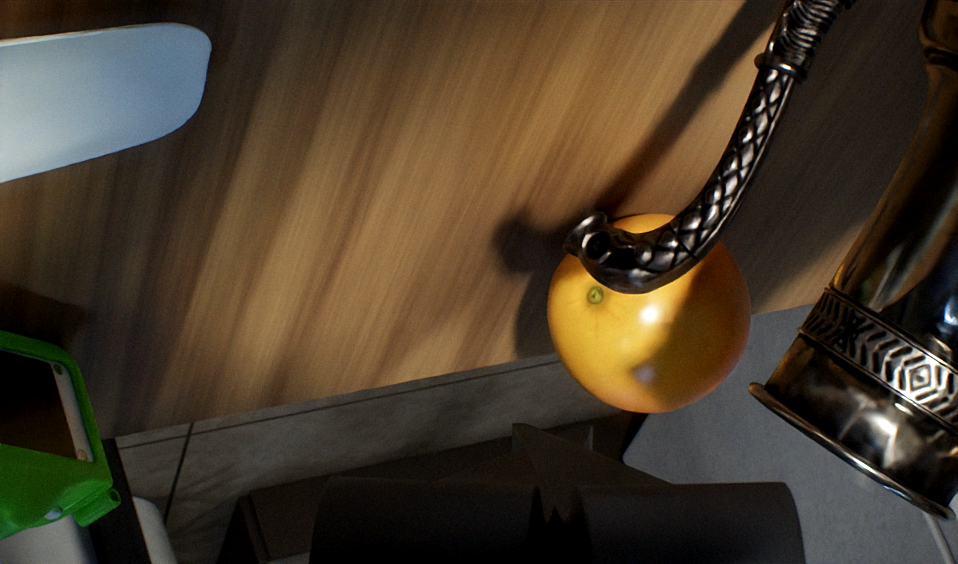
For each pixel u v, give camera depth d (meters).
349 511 0.203
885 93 0.722
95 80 0.546
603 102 0.666
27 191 0.604
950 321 0.533
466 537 0.201
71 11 0.541
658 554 0.200
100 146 0.566
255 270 0.684
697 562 0.200
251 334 0.721
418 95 0.628
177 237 0.652
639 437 2.747
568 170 0.696
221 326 0.709
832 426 0.539
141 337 0.697
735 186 0.593
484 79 0.632
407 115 0.635
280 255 0.681
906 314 0.536
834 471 2.321
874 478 0.534
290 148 0.630
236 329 0.714
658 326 0.693
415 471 2.763
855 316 0.543
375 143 0.643
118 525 2.045
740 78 0.681
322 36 0.586
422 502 0.204
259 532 2.687
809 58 0.596
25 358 0.669
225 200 0.642
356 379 0.776
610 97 0.665
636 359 0.697
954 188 0.536
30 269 0.640
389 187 0.668
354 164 0.649
